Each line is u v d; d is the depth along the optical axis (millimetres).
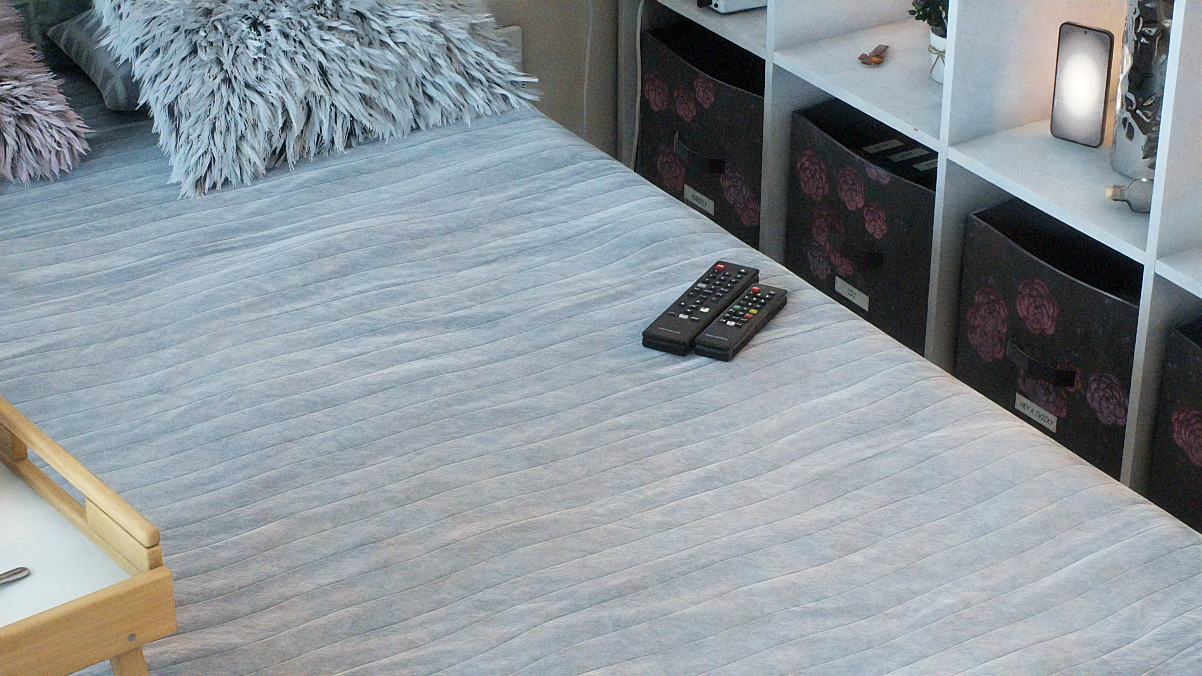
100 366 2436
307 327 2511
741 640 2038
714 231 2695
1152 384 2966
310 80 2817
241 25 2806
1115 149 3079
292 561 2140
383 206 2748
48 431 2330
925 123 3214
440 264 2632
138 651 1738
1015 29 3136
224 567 2132
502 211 2745
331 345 2478
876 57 3385
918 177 3464
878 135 3574
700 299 2523
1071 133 3158
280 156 2862
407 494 2235
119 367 2436
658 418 2354
